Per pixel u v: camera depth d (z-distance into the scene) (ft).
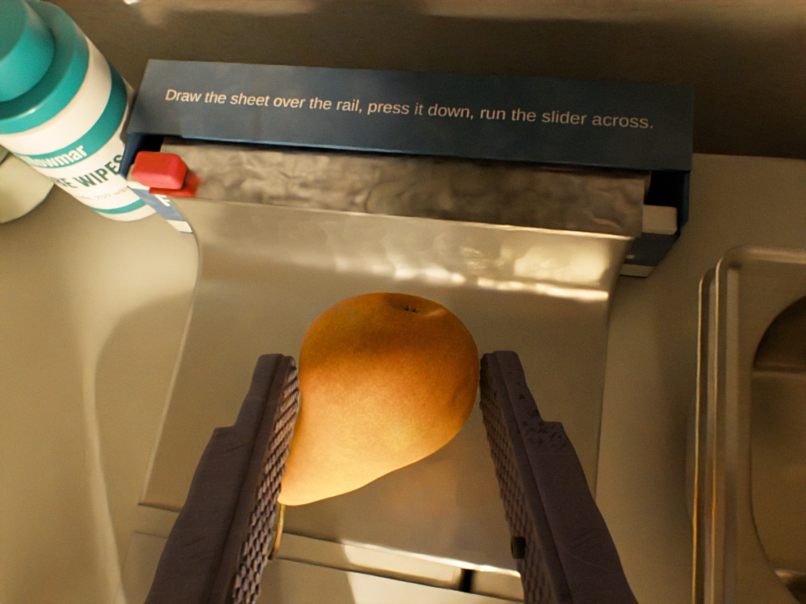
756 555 0.717
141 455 1.334
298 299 1.388
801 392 1.063
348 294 1.373
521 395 0.578
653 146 1.071
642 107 1.096
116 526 1.297
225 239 1.388
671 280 1.289
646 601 1.126
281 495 0.770
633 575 1.141
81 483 1.334
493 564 1.178
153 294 1.443
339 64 1.521
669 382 1.231
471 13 1.291
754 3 1.160
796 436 1.044
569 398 1.247
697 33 1.253
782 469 1.033
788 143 1.564
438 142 1.130
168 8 1.414
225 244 1.401
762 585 0.707
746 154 1.637
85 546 1.294
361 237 1.285
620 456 1.204
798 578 0.977
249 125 1.197
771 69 1.321
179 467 1.315
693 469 1.027
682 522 1.156
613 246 1.149
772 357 1.068
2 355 1.450
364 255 1.336
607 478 1.195
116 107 1.239
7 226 1.554
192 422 1.340
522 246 1.207
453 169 1.135
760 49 1.270
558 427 0.536
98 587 1.266
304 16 1.374
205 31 1.474
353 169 1.163
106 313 1.445
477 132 1.126
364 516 1.235
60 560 1.292
